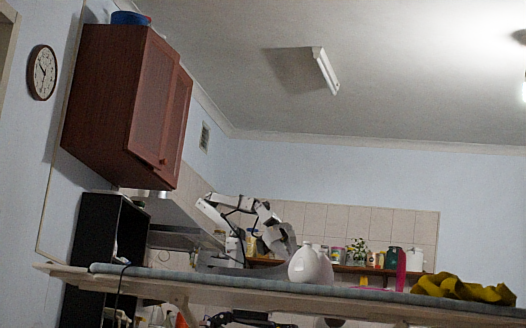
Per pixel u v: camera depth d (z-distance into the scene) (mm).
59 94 4717
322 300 2184
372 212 7007
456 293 2178
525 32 5054
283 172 7252
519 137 6676
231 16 5385
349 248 6859
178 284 2270
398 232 6920
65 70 4764
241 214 7224
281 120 7028
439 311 2141
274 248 2366
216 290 2253
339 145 7217
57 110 4705
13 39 4245
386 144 7127
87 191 5079
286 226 2387
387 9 5028
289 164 7260
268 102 6688
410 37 5326
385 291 2151
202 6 5308
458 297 2177
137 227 5346
